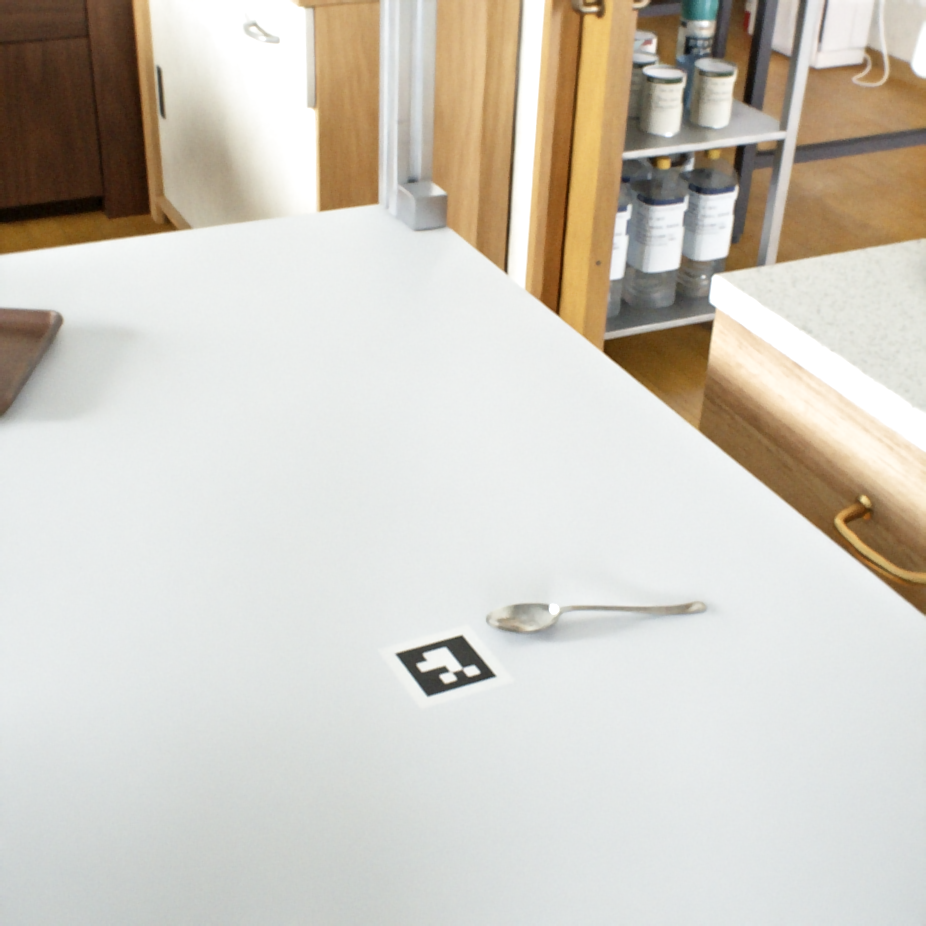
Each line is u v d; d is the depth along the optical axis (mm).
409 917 710
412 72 1403
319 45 2250
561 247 2513
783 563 977
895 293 1223
